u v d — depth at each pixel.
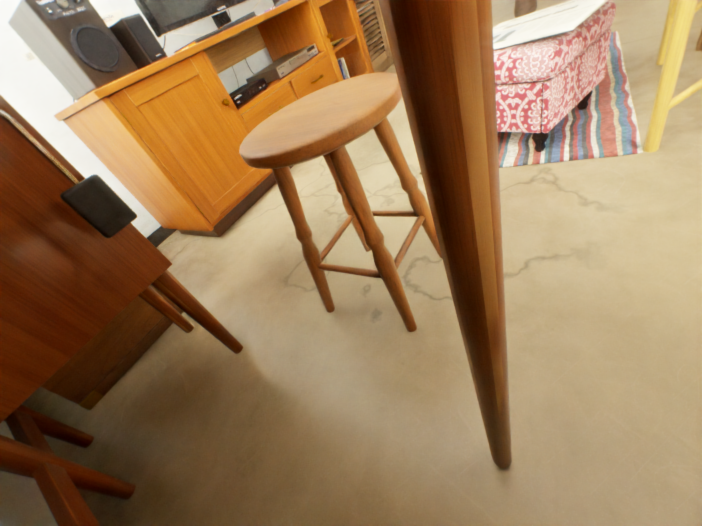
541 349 0.565
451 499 0.460
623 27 1.450
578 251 0.682
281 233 1.210
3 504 0.521
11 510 0.519
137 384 0.884
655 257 0.611
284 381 0.714
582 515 0.402
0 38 1.086
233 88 1.813
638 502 0.393
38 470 0.513
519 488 0.442
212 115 1.242
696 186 0.694
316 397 0.656
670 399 0.452
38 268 0.485
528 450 0.468
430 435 0.529
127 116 1.009
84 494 0.688
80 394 0.851
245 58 1.768
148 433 0.746
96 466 0.731
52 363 0.510
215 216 1.292
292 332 0.814
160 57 1.196
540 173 0.916
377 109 0.440
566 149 0.944
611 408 0.469
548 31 0.788
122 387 0.898
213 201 1.283
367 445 0.553
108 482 0.609
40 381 0.501
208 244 1.373
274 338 0.822
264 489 0.562
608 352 0.523
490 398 0.308
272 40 1.826
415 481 0.491
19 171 0.458
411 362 0.636
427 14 0.107
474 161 0.142
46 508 0.581
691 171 0.728
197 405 0.754
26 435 0.586
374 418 0.583
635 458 0.422
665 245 0.621
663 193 0.712
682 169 0.741
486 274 0.191
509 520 0.422
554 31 0.768
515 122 0.947
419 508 0.465
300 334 0.799
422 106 0.131
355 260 0.933
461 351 0.615
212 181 1.271
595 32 0.853
